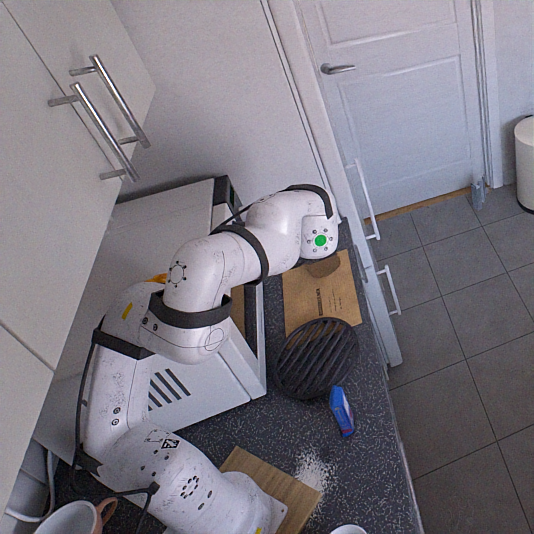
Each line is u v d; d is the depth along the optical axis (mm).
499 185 2792
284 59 1122
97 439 648
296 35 1091
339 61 2119
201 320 613
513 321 2091
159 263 948
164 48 1006
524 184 2519
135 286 668
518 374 1901
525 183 2509
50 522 787
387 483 844
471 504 1565
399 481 846
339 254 1272
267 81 1122
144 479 615
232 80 1092
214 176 1200
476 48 2305
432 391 1869
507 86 2455
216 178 1159
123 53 902
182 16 987
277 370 1006
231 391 926
